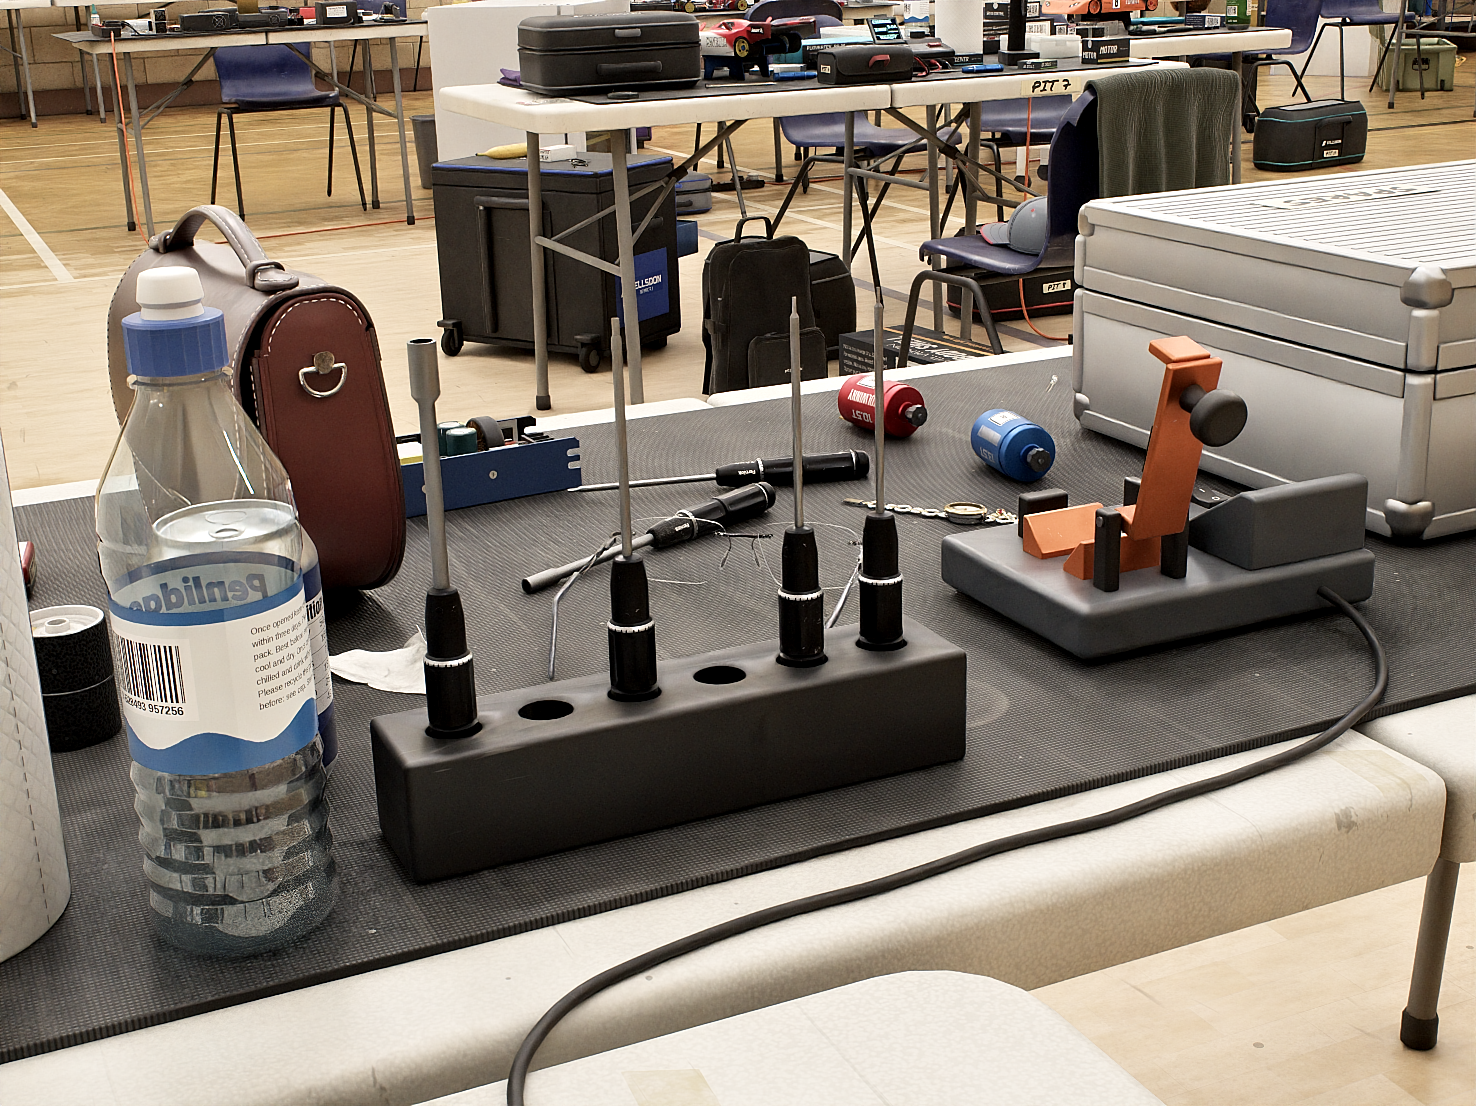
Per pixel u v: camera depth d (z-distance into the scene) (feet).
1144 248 3.862
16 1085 1.939
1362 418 3.385
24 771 2.143
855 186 24.209
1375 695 2.706
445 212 16.328
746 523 3.617
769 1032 1.988
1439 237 3.499
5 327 18.523
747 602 3.199
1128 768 2.533
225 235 3.044
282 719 2.081
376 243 22.768
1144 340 3.911
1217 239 3.647
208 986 2.082
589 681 2.467
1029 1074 1.902
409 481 3.695
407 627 3.135
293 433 2.941
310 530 2.987
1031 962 2.292
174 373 1.972
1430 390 3.254
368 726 2.751
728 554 3.444
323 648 2.480
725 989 2.114
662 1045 1.971
